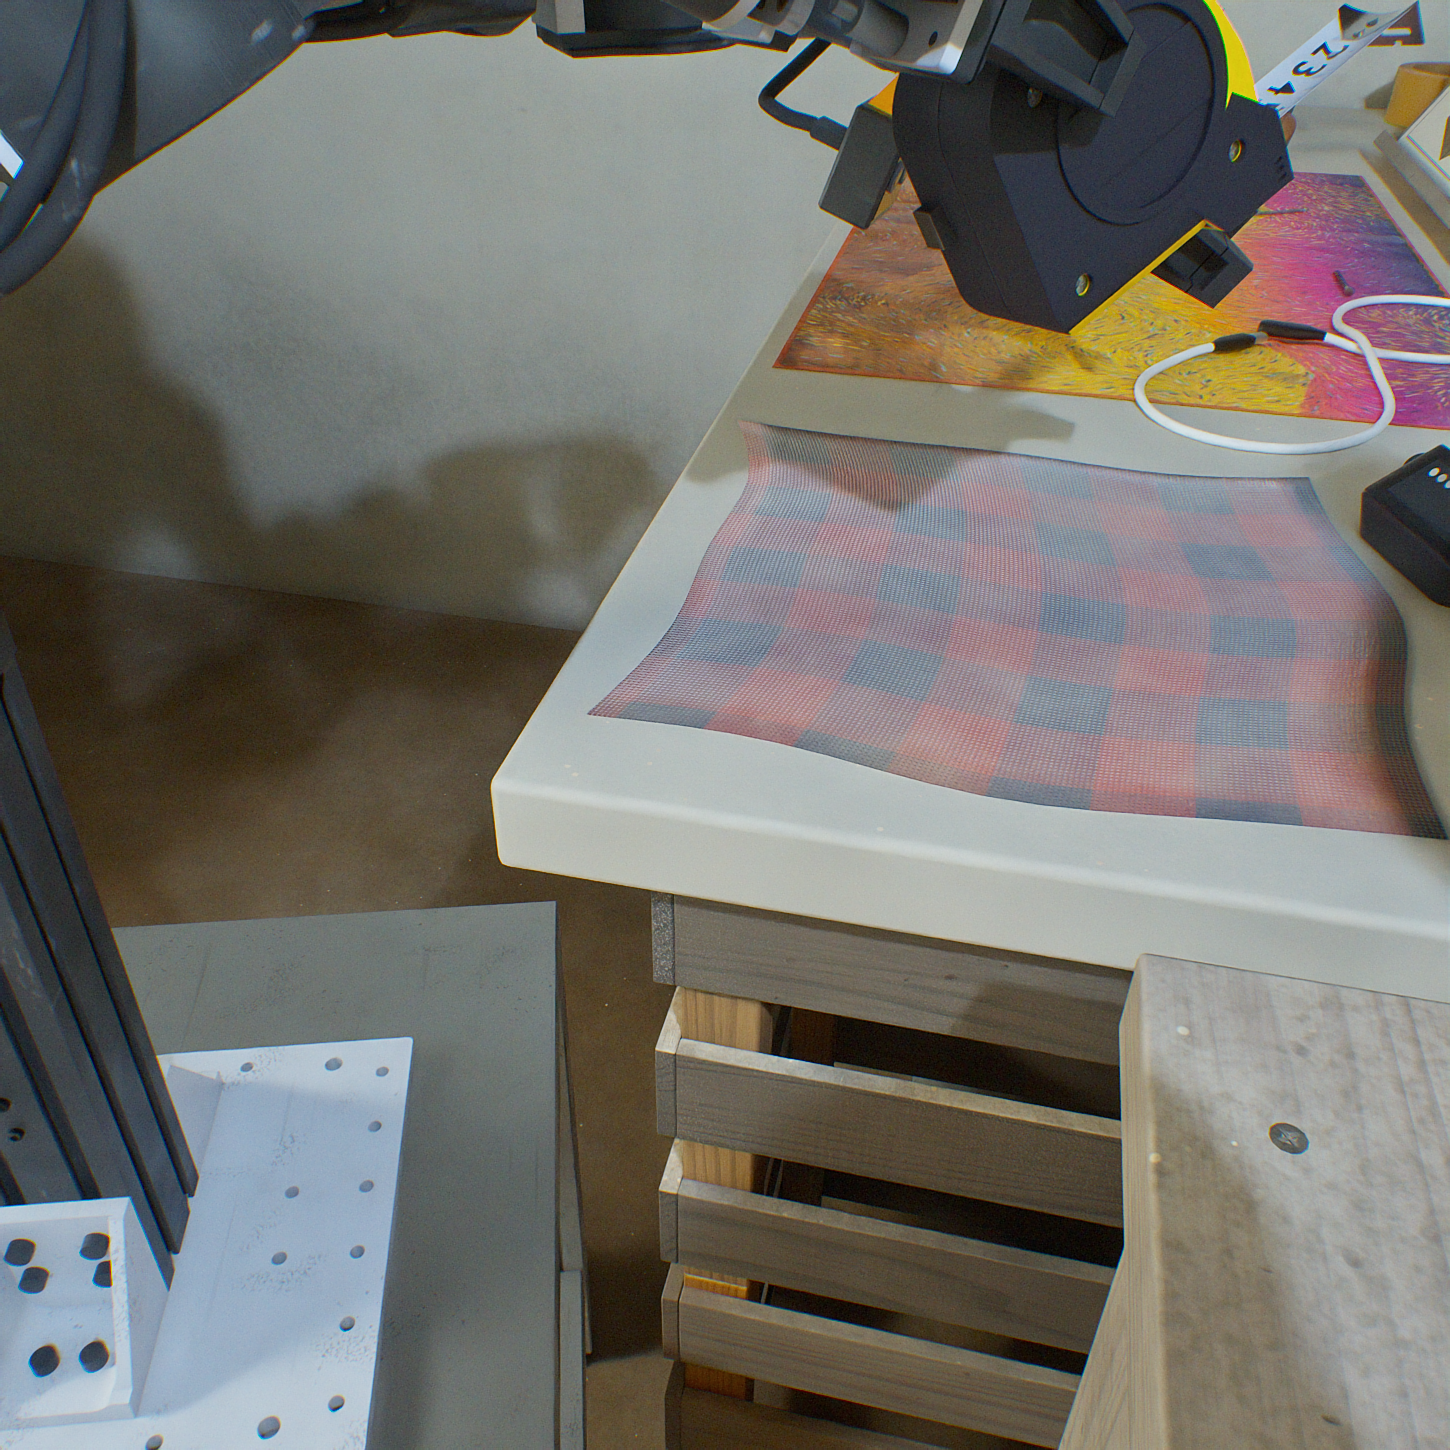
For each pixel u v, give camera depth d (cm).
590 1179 119.2
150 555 209.2
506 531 191.3
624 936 144.9
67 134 23.4
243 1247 60.0
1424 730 43.1
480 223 166.2
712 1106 49.4
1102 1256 111.0
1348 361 72.1
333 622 199.8
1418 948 35.9
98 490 204.2
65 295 185.9
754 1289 59.7
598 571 191.6
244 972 75.5
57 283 185.1
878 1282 53.3
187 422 193.3
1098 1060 43.4
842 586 50.5
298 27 26.2
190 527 204.2
